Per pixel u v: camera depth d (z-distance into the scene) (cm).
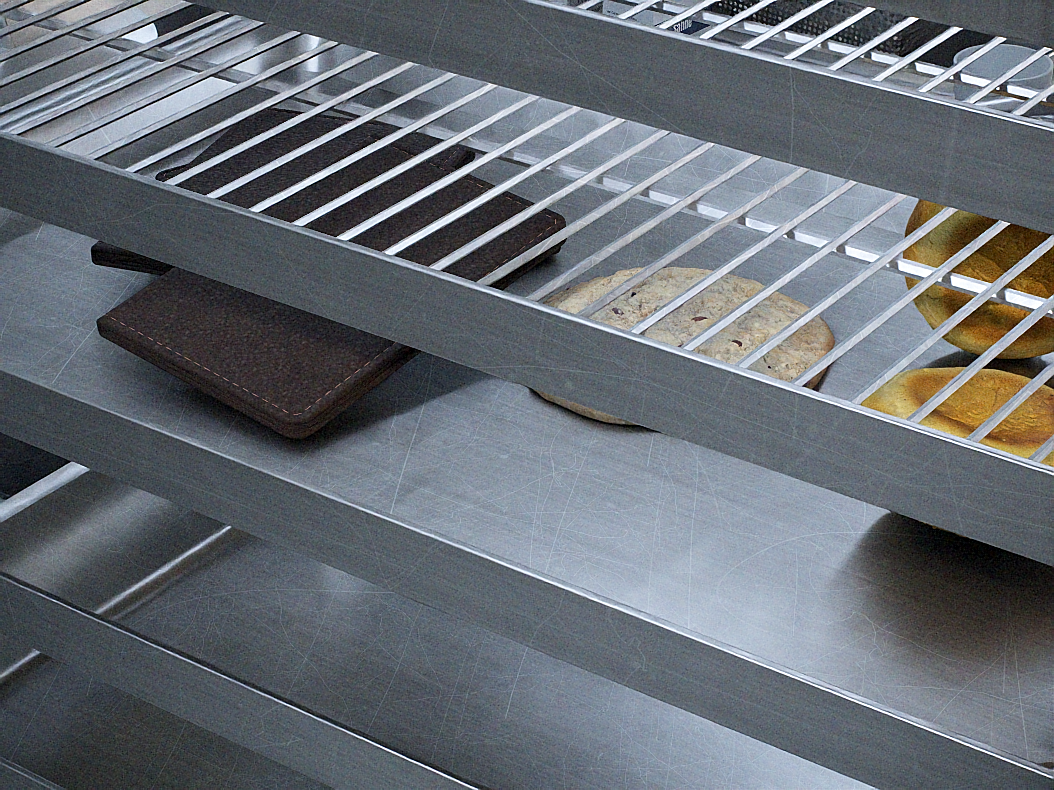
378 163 90.6
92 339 86.7
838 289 66.8
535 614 67.8
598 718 101.9
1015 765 60.1
